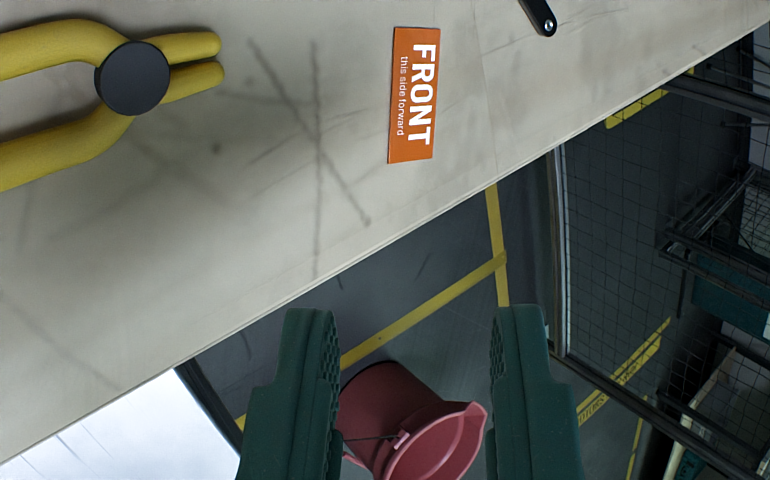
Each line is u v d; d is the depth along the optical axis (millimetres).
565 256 1705
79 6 160
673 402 2958
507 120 282
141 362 220
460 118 265
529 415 112
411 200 267
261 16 197
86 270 195
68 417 209
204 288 225
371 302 1528
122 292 206
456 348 1796
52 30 147
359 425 1488
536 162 1689
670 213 2335
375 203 256
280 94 213
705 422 2768
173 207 206
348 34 218
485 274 1740
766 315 2342
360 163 244
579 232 1951
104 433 346
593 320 2244
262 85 207
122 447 357
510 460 106
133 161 191
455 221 1588
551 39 279
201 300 226
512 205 1697
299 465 109
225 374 1357
